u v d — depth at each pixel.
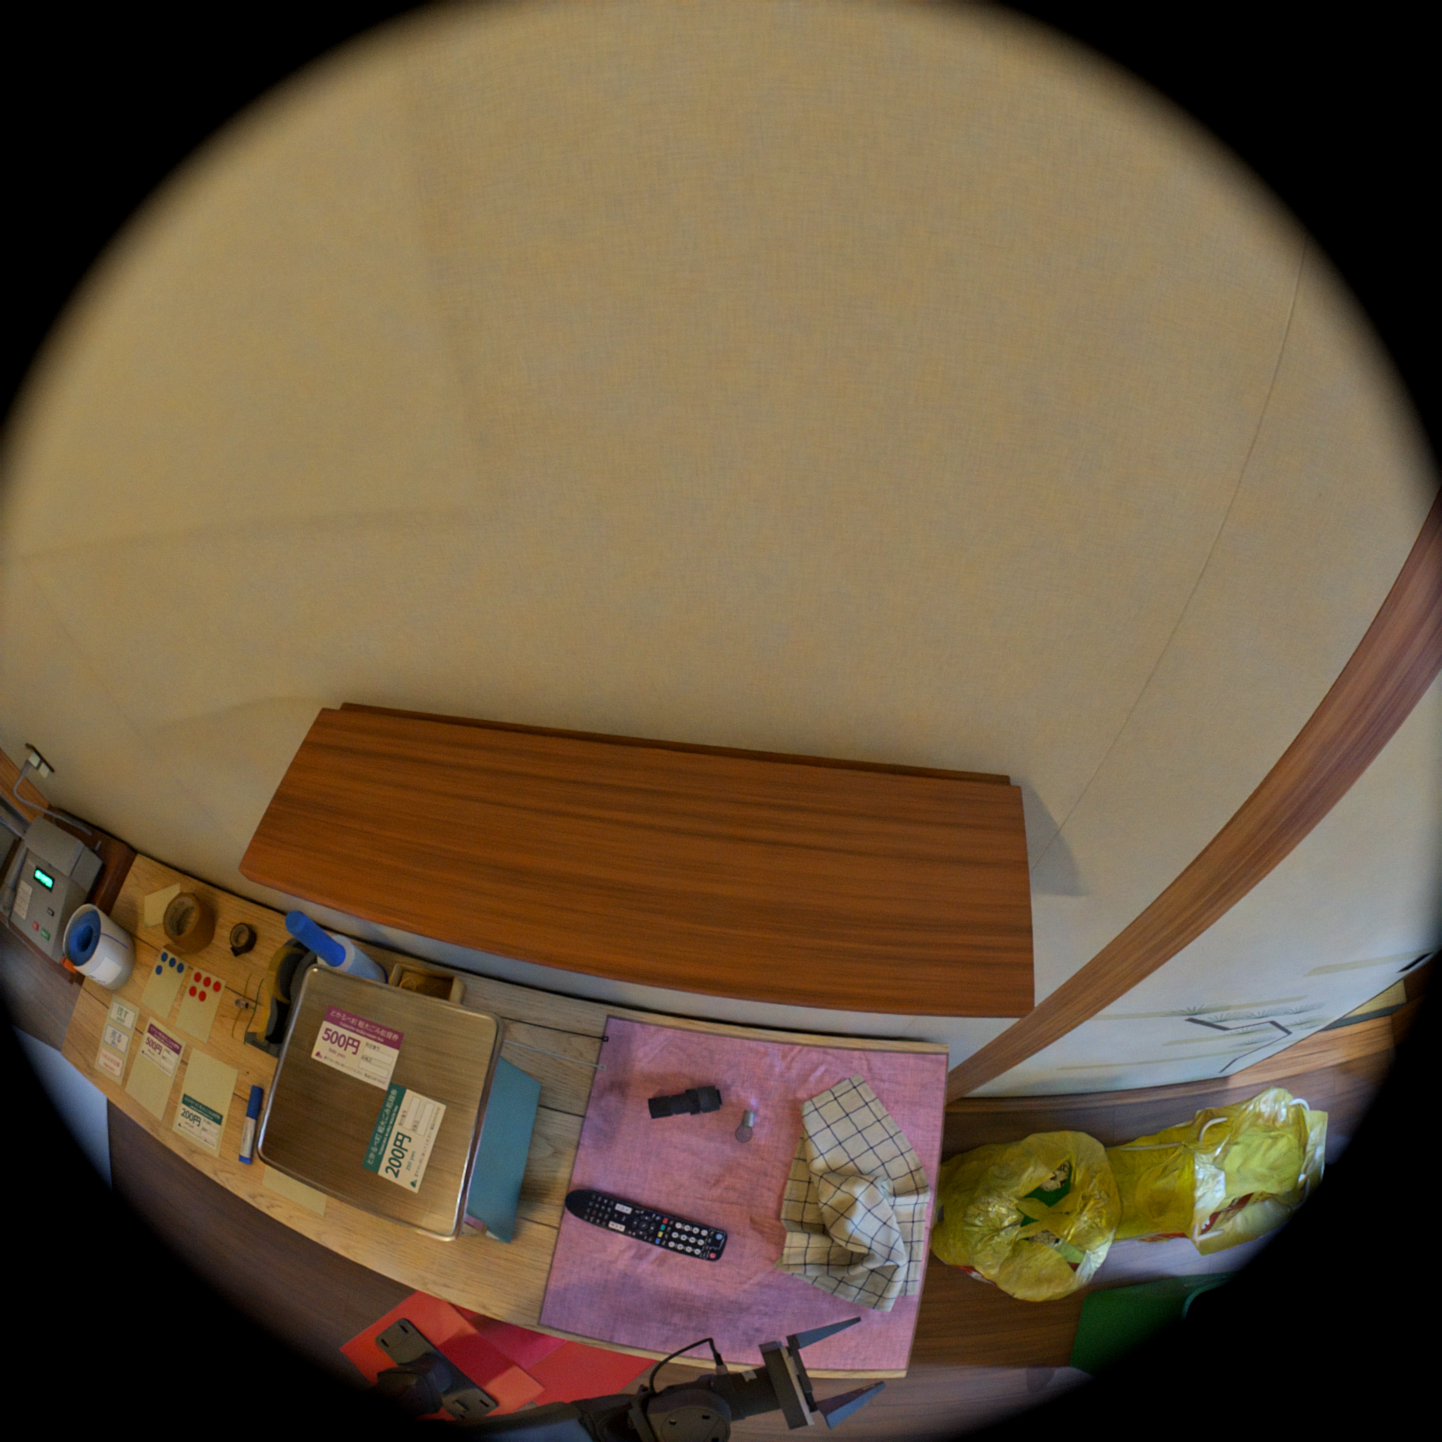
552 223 0.197
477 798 0.373
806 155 0.167
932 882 0.330
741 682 0.369
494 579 0.339
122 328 0.221
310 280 0.214
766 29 0.130
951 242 0.182
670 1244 0.643
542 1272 0.626
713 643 0.350
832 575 0.305
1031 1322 0.960
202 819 0.744
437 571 0.340
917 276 0.195
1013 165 0.153
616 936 0.319
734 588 0.321
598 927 0.322
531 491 0.294
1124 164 0.138
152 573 0.375
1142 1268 0.984
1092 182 0.148
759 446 0.262
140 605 0.407
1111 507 0.246
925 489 0.262
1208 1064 1.135
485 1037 0.602
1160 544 0.252
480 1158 0.584
